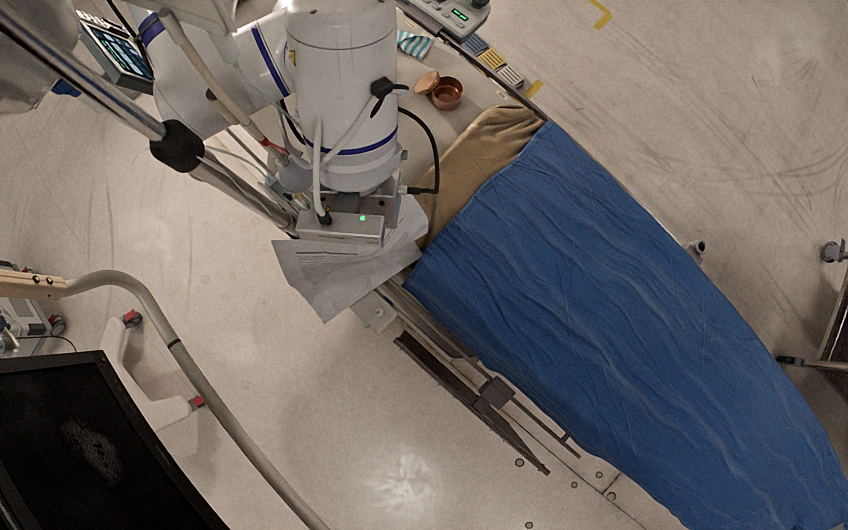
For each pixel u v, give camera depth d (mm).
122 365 1528
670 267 880
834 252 1708
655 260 880
